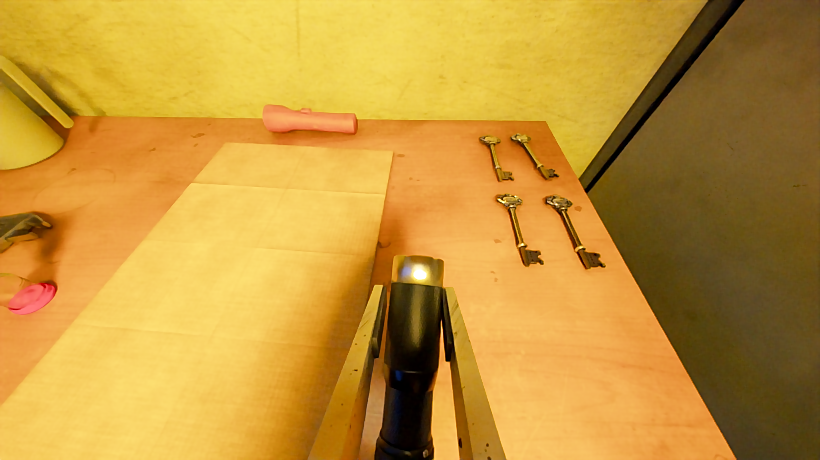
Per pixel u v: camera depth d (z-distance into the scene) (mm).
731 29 346
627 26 384
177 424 213
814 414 271
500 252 315
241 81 462
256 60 434
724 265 348
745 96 330
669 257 420
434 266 116
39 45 428
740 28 337
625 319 265
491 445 62
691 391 228
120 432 210
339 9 377
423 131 472
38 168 416
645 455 203
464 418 71
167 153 437
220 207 356
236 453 201
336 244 318
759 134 316
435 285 115
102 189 386
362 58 427
